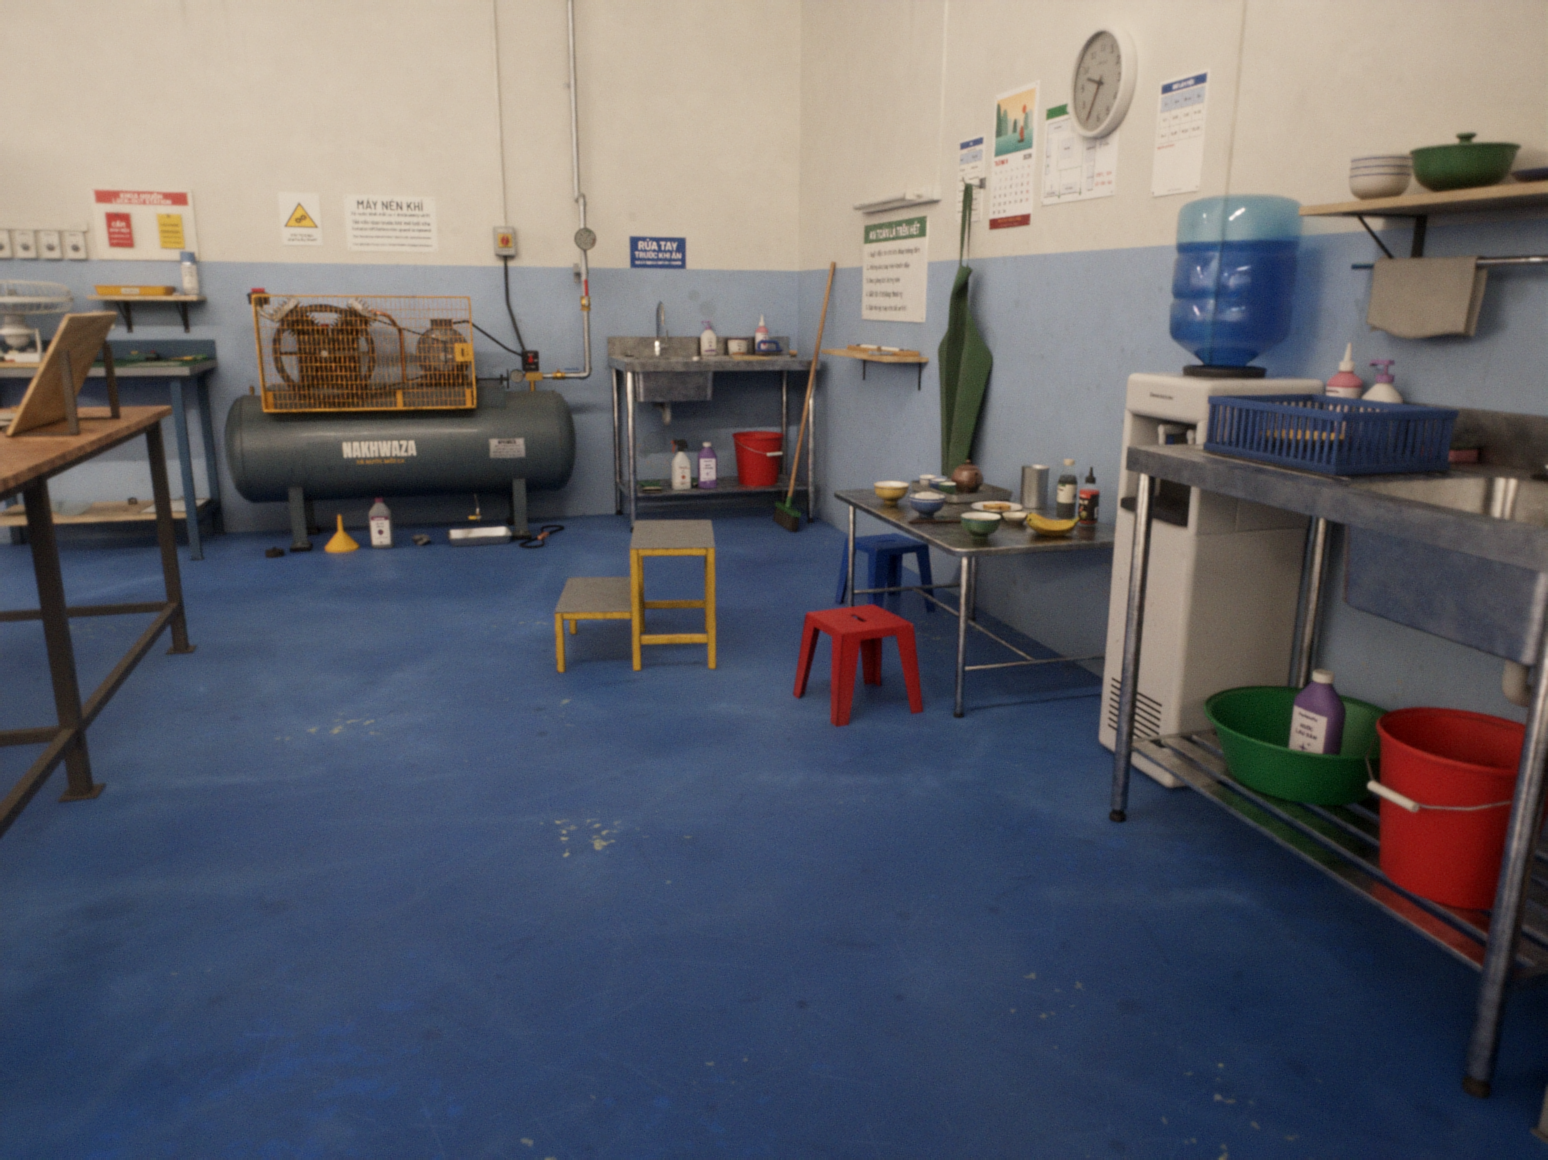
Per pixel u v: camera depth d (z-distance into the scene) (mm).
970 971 1964
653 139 5720
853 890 2230
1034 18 3635
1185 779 2309
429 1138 1564
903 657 3150
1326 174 2507
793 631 3968
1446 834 1796
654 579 4687
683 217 5855
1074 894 2222
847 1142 1563
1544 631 1507
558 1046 1758
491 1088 1664
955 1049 1759
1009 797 2654
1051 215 3613
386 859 2338
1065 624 3692
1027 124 3711
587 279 5454
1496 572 1613
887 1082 1683
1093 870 2316
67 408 2782
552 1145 1553
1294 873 2311
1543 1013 1860
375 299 5505
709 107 5766
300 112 5225
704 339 5934
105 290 4967
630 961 1985
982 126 4015
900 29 4632
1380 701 2457
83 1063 1711
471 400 5257
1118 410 3328
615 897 2197
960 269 4032
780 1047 1760
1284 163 2627
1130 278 3230
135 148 5064
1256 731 2457
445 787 2683
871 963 1985
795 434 6314
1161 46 3030
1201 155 2897
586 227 5406
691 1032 1795
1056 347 3635
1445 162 2004
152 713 3142
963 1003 1874
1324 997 1899
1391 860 1896
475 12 5345
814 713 3183
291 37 5145
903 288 4752
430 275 5555
